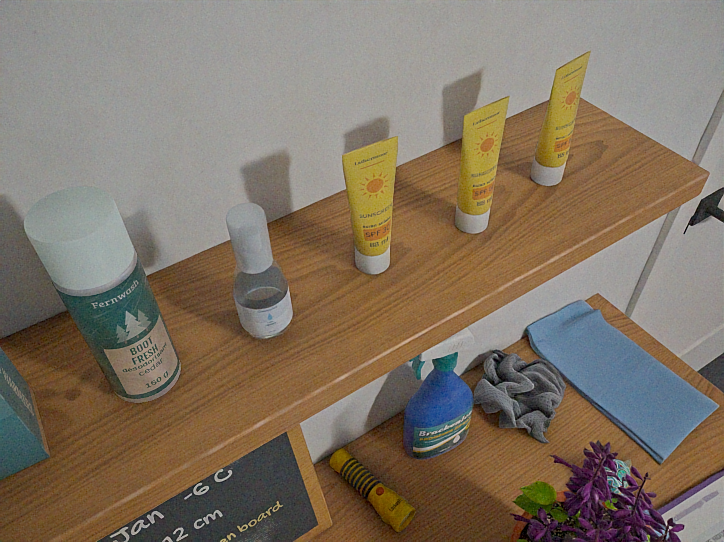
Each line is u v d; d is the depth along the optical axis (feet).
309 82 1.762
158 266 1.864
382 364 1.665
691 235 4.220
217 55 1.562
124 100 1.501
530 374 3.412
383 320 1.715
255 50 1.610
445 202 2.035
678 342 5.878
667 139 3.178
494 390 3.225
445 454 3.213
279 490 2.700
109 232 1.220
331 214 2.012
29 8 1.281
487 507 3.026
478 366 3.567
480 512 3.011
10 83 1.345
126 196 1.662
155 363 1.493
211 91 1.612
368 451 3.236
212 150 1.721
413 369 2.707
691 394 3.371
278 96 1.733
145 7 1.401
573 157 2.173
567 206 2.005
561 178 2.086
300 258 1.883
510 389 3.327
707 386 3.443
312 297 1.778
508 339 3.613
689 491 3.034
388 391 3.179
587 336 3.650
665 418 3.287
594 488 2.169
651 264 4.039
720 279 5.357
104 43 1.399
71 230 1.190
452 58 2.011
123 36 1.412
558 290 3.580
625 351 3.572
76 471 1.446
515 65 2.200
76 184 1.564
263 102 1.718
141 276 1.357
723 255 4.990
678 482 3.088
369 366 1.633
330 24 1.686
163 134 1.611
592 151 2.192
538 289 3.425
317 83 1.779
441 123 2.170
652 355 3.587
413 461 3.193
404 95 1.993
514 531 2.437
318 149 1.931
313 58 1.721
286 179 1.933
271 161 1.858
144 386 1.519
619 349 3.584
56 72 1.381
